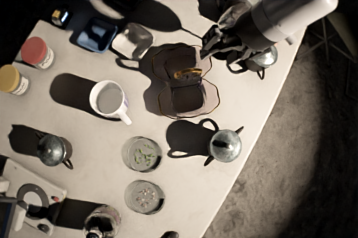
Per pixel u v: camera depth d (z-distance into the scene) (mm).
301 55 1471
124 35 714
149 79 719
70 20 720
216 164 711
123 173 696
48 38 713
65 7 687
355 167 1499
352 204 1479
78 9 724
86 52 715
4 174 641
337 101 1525
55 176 685
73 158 691
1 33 1441
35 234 666
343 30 1116
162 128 711
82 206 683
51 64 707
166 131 711
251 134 722
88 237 517
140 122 709
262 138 1476
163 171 702
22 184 643
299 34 756
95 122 702
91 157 695
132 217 688
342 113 1521
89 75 711
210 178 707
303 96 1511
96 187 689
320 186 1475
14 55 1436
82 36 699
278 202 1453
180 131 712
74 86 706
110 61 717
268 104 731
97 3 729
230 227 1428
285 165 1472
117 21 727
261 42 414
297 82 1516
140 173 699
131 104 711
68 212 679
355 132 1517
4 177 640
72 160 691
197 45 701
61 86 704
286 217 1449
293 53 749
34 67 704
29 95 697
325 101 1519
